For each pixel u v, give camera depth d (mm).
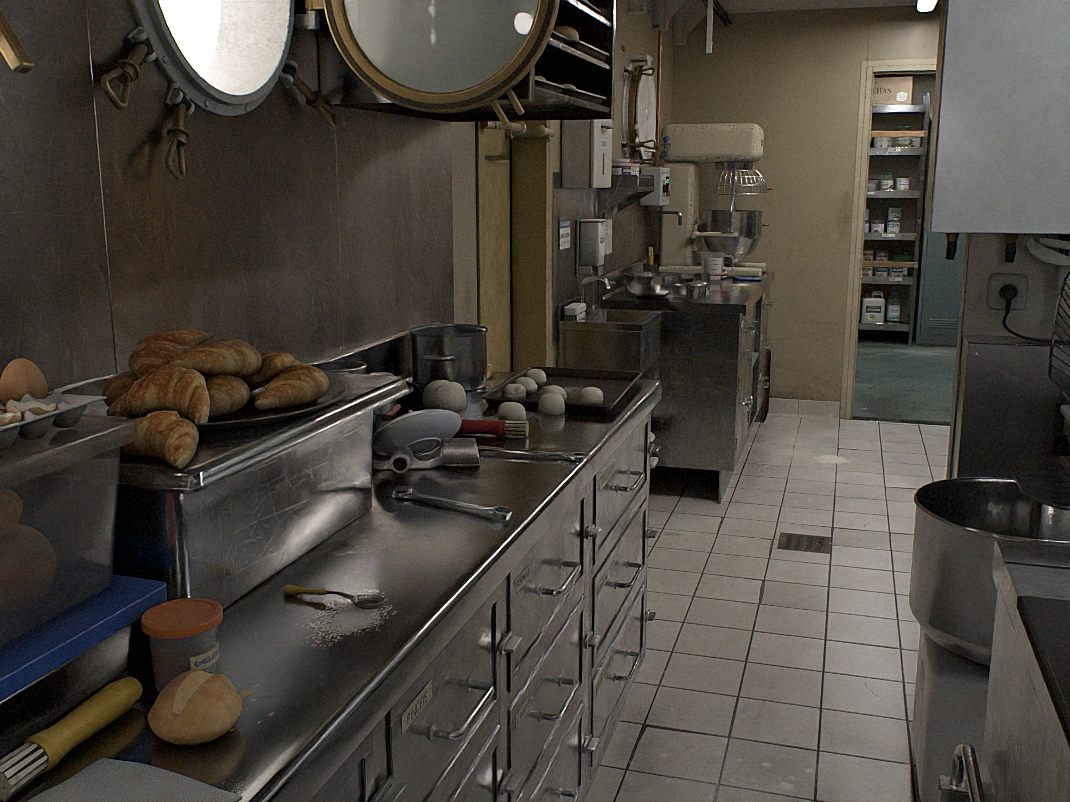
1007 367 2416
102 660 1017
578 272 4124
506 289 3709
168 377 1226
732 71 5910
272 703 999
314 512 1402
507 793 1594
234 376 1313
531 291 3745
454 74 1933
